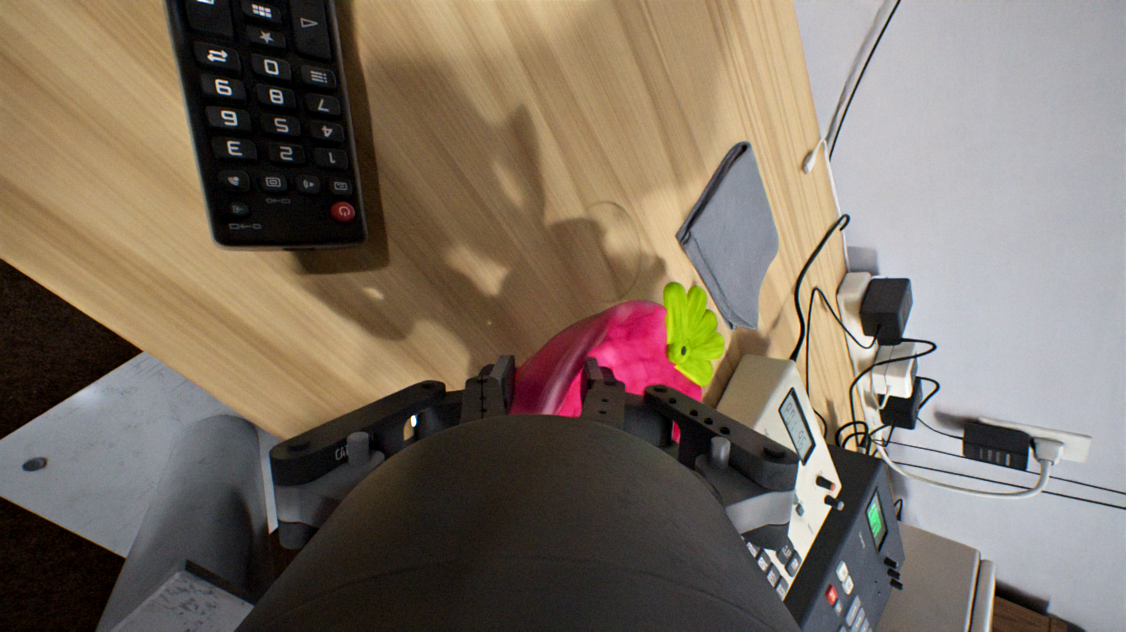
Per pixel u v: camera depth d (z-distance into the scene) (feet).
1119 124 1.150
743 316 1.133
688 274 1.050
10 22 0.352
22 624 1.936
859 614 1.716
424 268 0.602
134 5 0.397
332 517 0.167
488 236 0.667
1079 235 1.373
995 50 1.188
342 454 0.336
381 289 0.565
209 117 0.383
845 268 1.877
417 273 0.596
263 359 0.484
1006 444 2.012
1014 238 1.487
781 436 1.155
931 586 2.083
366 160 0.541
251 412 0.480
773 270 1.379
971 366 1.952
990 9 1.139
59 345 1.948
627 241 0.889
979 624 1.913
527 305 0.728
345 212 0.463
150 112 0.409
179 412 2.211
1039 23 1.106
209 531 1.223
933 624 1.984
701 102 1.033
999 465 2.124
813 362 1.693
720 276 1.081
